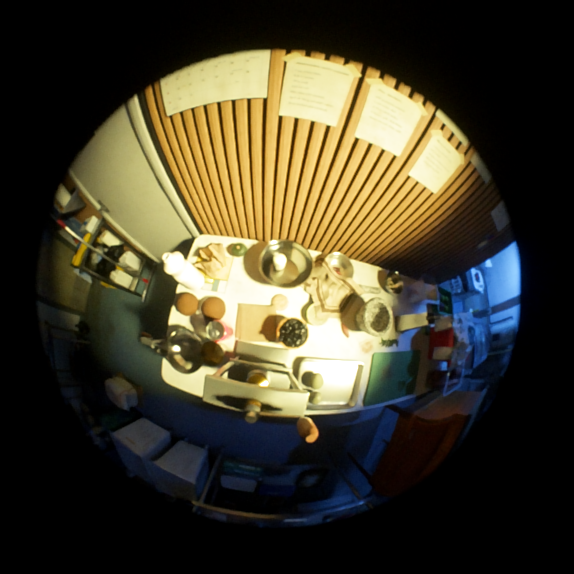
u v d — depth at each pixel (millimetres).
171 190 477
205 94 123
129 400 757
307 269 652
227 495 555
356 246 730
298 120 234
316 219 613
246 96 154
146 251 1162
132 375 1028
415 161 216
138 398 899
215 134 273
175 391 1069
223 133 280
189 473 391
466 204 201
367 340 622
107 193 383
